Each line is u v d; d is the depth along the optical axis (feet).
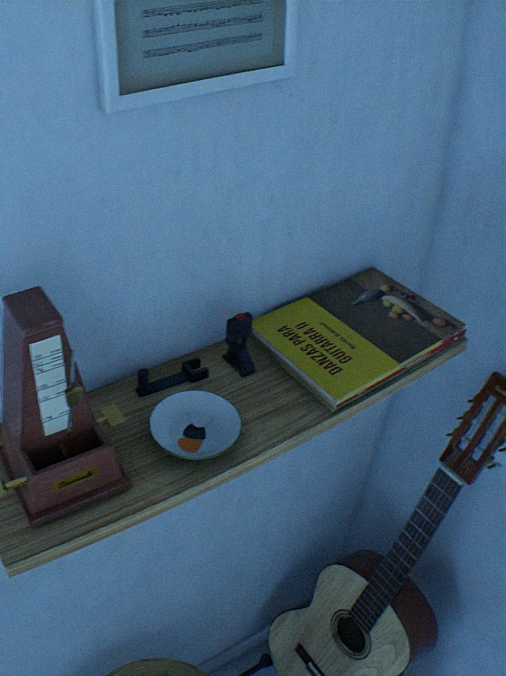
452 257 3.161
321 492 3.997
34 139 2.002
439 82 2.775
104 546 3.132
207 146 2.315
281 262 2.769
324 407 2.357
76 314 2.375
